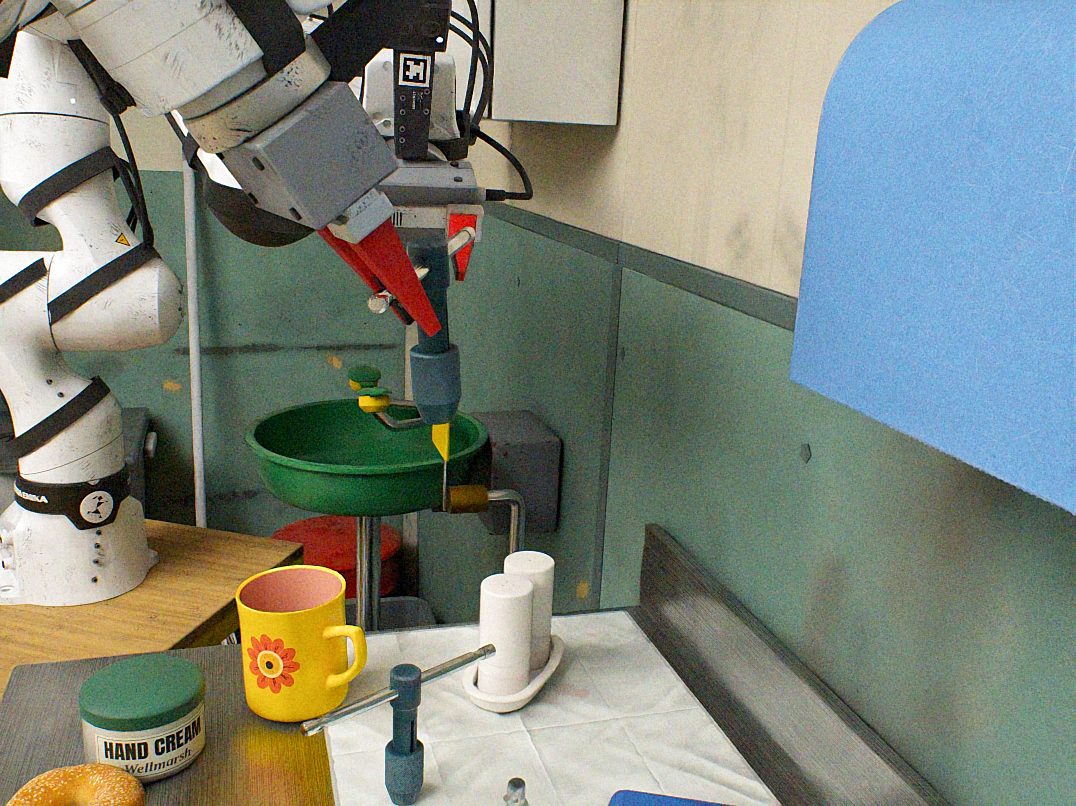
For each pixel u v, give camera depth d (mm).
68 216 1057
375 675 888
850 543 713
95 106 1078
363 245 442
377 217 436
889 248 414
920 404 399
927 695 637
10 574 1180
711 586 890
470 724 822
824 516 744
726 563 897
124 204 2284
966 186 370
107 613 1121
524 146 1477
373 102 717
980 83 365
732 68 861
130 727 713
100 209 1080
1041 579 543
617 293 1129
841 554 724
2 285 1045
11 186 1055
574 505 1301
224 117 403
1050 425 335
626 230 1104
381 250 449
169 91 387
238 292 2406
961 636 605
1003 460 356
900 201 407
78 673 869
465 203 705
